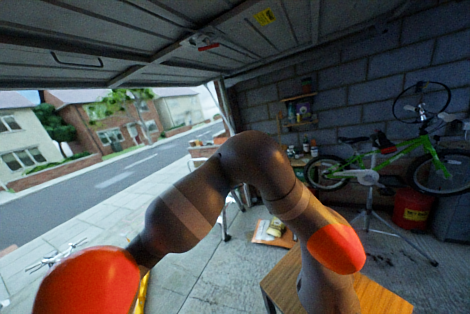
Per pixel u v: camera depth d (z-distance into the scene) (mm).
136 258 341
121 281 247
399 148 1698
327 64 1660
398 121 1610
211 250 2059
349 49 1542
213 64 1409
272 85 1970
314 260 585
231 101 2115
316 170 2146
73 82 1041
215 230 2383
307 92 1725
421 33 1318
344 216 2081
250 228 2260
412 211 1628
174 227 270
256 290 1510
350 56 1559
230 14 657
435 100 1442
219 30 737
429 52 1342
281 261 845
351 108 1729
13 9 429
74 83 1028
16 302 1997
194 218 285
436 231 1596
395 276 1367
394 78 1494
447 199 1445
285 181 364
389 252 1555
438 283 1262
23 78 805
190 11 616
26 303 1951
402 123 1603
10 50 575
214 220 320
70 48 625
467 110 1386
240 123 2342
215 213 316
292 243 1789
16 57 638
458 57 1289
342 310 557
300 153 2092
